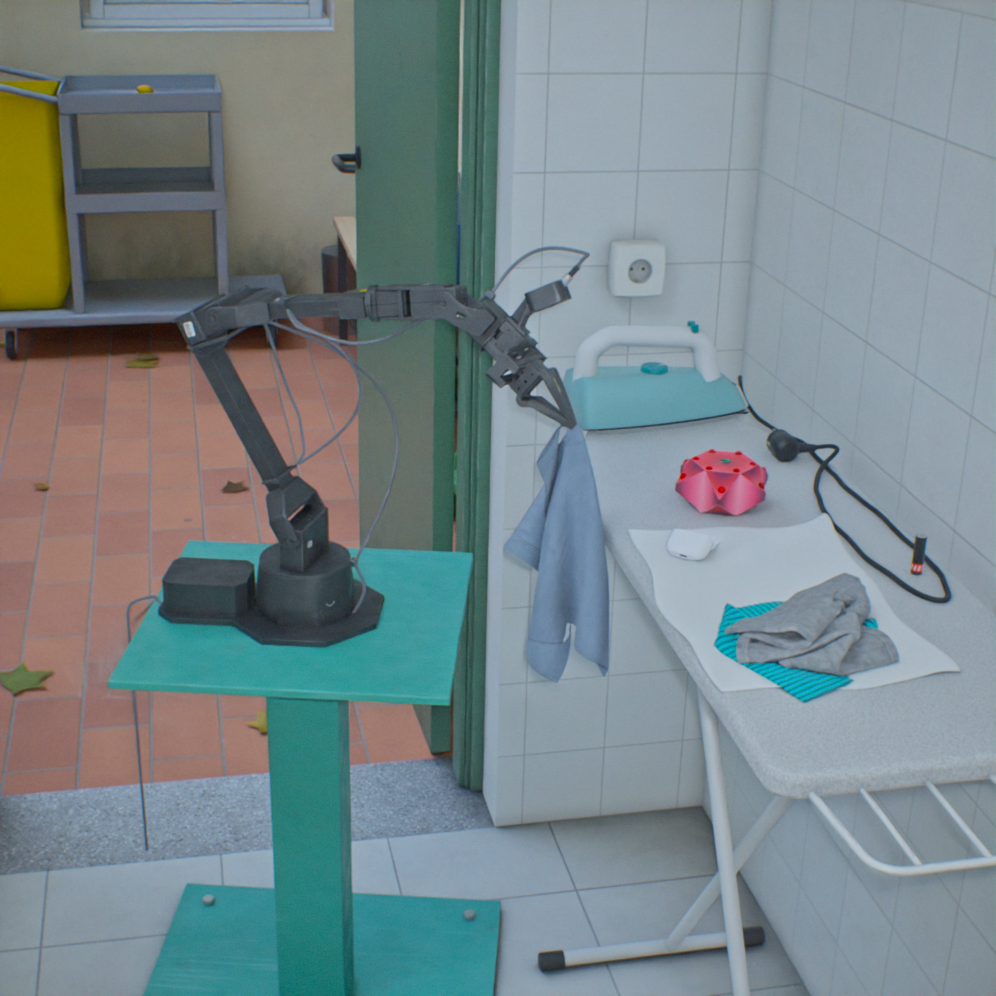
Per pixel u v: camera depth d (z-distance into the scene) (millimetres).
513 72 2328
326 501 4232
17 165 5095
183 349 5475
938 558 1934
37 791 2905
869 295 2083
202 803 2884
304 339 5618
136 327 5713
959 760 1449
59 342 5522
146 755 3031
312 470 4439
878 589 1777
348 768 2243
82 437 4644
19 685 3258
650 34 2330
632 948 2493
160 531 4022
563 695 2757
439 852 2761
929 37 1873
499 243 2501
